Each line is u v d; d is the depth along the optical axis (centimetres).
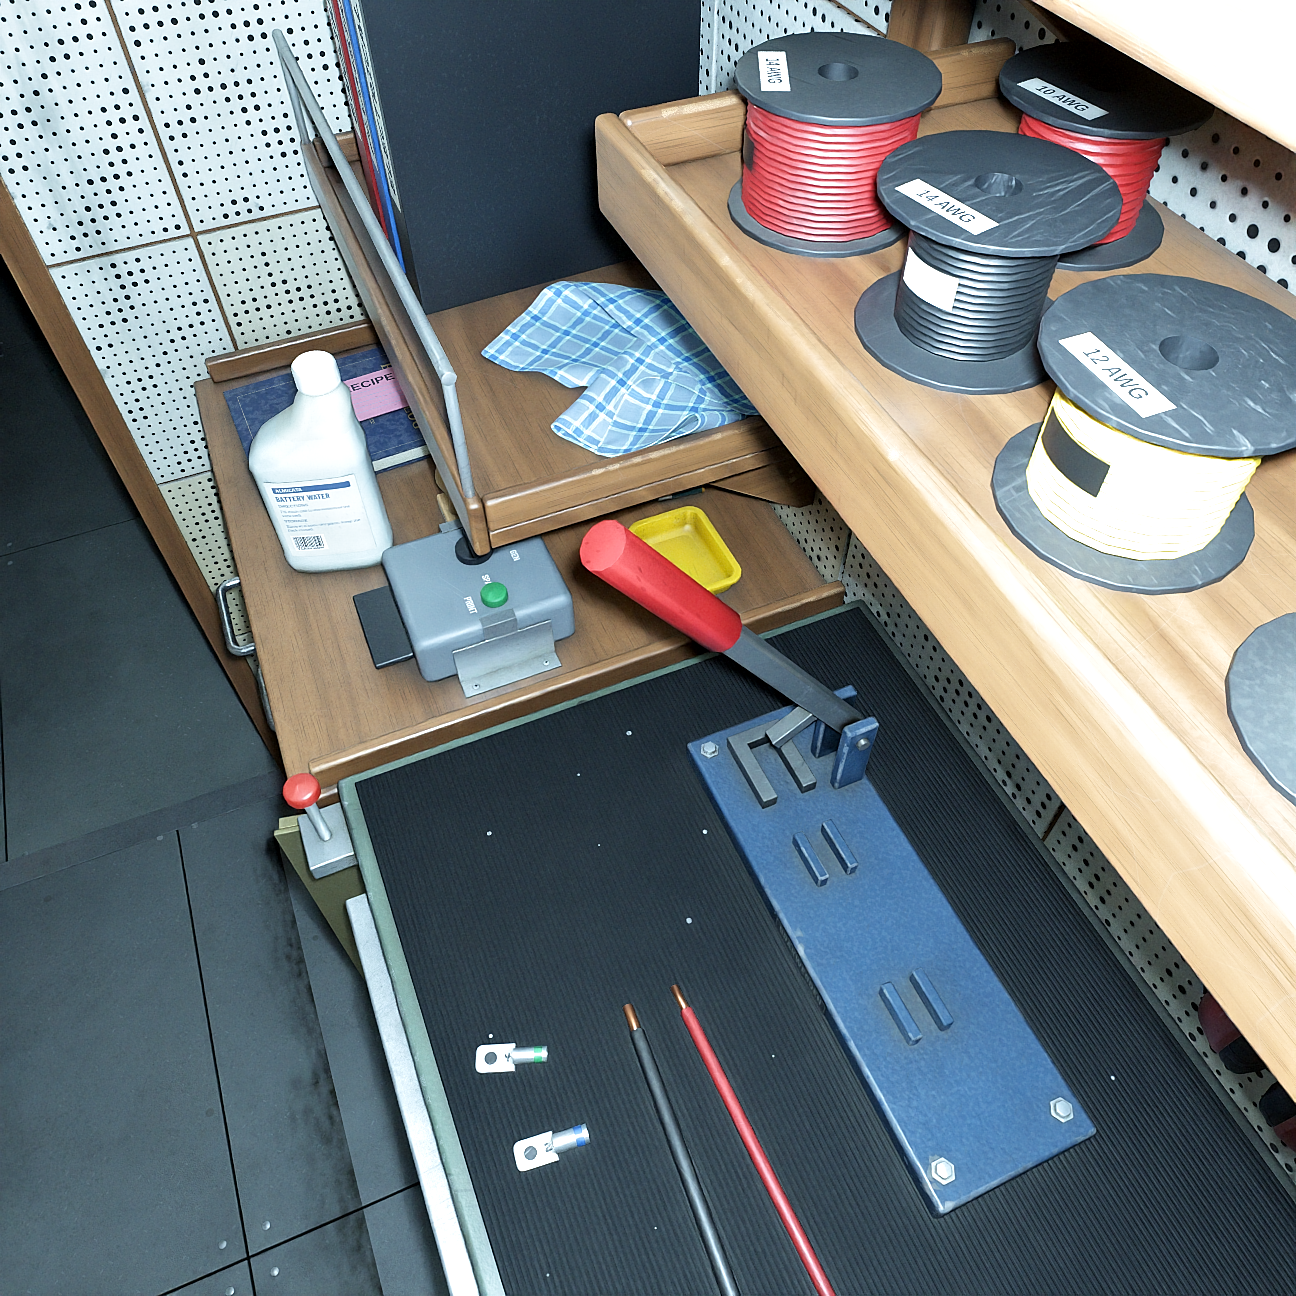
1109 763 27.8
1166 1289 58.4
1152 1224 60.5
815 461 38.5
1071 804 30.1
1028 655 29.7
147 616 217.7
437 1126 64.8
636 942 71.9
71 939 172.8
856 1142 63.6
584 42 77.7
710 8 84.2
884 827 74.9
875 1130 64.0
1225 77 15.1
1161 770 26.0
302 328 121.6
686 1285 58.9
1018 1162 60.7
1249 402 29.7
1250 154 44.2
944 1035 65.5
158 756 195.6
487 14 73.2
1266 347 31.4
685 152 50.9
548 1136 63.7
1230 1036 50.9
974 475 36.9
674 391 80.1
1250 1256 59.3
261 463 88.4
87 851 183.0
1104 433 31.2
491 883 74.8
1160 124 40.7
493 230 85.6
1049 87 42.8
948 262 37.9
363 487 92.4
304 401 85.3
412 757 82.1
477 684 90.7
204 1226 145.6
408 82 74.2
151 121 99.7
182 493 131.4
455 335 86.6
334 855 77.6
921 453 33.3
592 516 74.7
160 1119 154.7
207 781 192.1
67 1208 147.0
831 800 76.3
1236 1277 58.7
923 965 68.4
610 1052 67.2
